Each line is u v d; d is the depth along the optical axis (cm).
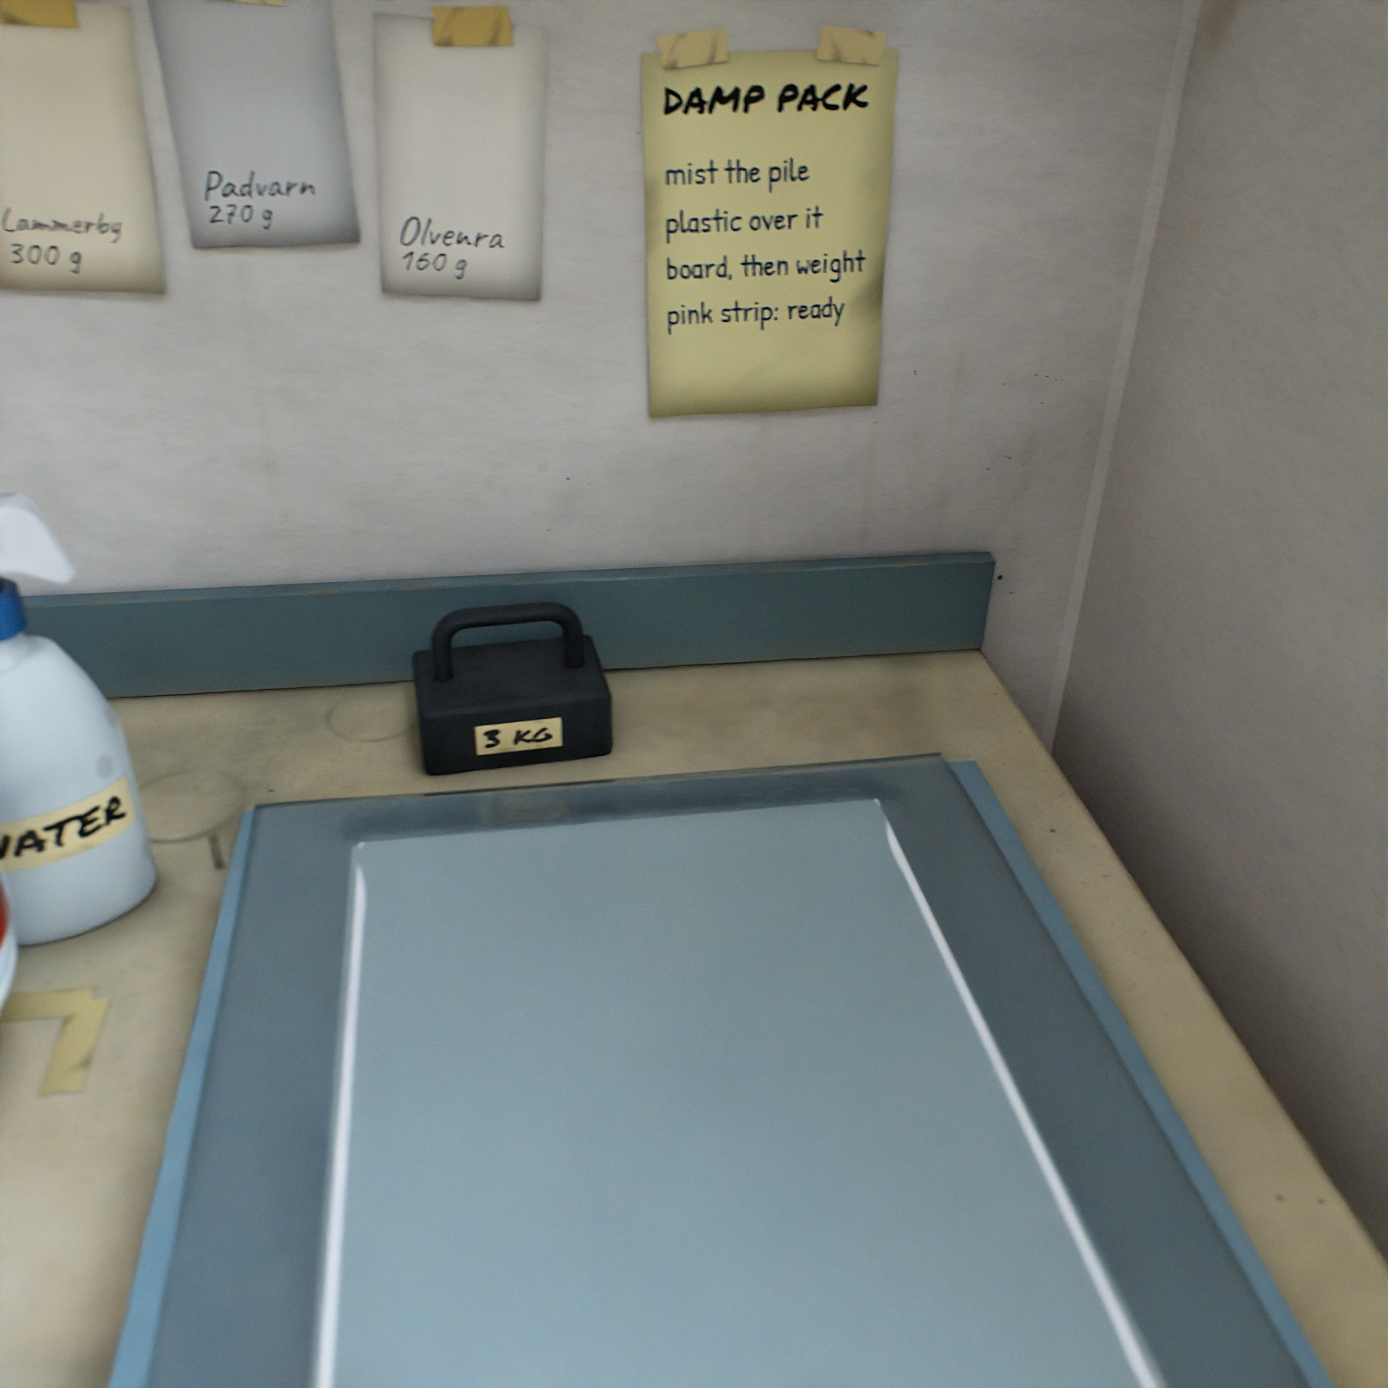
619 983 59.6
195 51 70.0
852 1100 54.2
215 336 78.1
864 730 83.6
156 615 82.0
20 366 77.3
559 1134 52.4
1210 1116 58.0
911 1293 46.8
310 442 82.3
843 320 83.0
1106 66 77.6
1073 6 75.6
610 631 87.5
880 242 80.8
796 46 74.5
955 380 86.6
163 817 74.3
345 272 77.3
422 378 81.3
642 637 88.1
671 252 79.2
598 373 82.7
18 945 65.3
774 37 74.1
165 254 75.3
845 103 76.3
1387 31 61.1
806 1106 53.8
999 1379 44.2
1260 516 73.6
